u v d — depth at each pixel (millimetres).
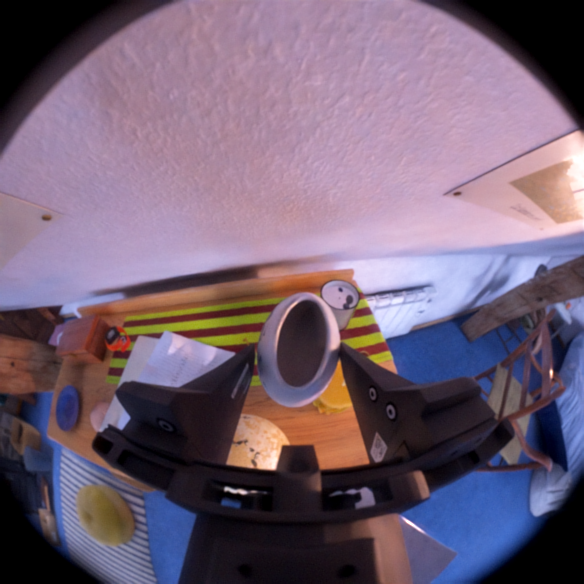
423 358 1184
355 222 237
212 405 66
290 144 83
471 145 58
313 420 300
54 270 150
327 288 406
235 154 85
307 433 285
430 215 201
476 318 1125
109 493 411
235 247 306
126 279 391
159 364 368
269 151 87
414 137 69
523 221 152
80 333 323
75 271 195
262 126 67
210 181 107
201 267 447
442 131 57
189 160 80
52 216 61
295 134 75
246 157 90
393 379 70
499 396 531
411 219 223
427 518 419
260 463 150
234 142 75
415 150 80
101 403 271
